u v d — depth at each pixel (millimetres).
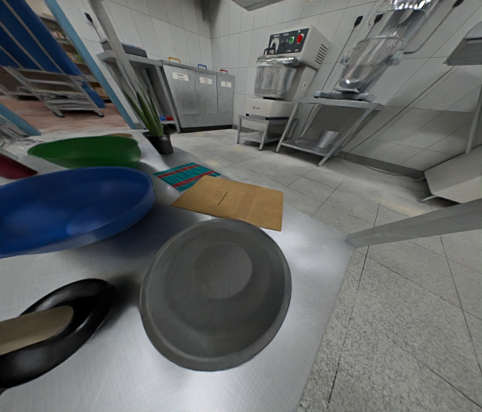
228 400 159
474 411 259
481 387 283
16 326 131
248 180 915
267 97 1137
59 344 168
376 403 257
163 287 204
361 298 398
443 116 890
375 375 284
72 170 345
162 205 416
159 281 201
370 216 709
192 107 1611
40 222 299
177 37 1402
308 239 356
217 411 152
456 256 547
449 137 926
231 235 318
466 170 738
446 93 832
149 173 566
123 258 279
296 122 1501
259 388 167
